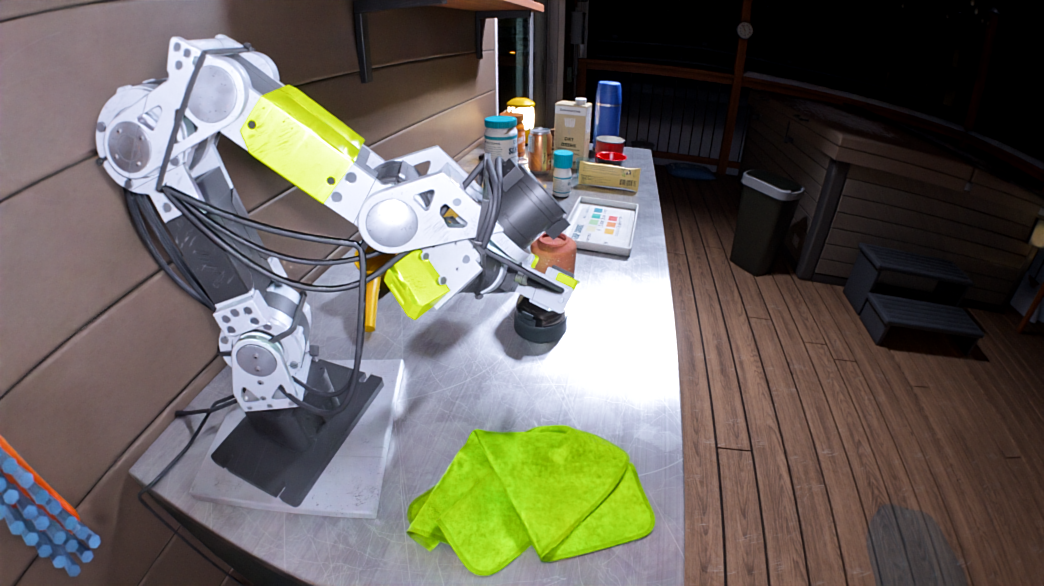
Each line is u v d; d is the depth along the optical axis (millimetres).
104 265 319
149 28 308
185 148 218
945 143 2363
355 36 673
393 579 297
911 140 1999
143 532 354
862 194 1970
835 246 2180
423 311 321
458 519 330
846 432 1379
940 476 1113
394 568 305
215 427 415
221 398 454
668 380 497
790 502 1166
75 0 216
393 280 318
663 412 454
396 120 880
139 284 367
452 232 298
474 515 338
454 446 419
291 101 251
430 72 991
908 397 1484
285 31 509
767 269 2395
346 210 281
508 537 333
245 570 428
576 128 1127
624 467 384
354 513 337
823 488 1189
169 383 413
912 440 1285
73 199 274
